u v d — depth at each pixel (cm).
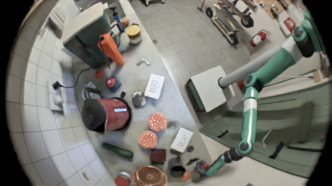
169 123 50.7
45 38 19.9
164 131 50.0
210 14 164.7
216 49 162.7
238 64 162.4
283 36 65.9
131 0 164.3
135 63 54.2
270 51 41.1
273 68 29.2
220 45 165.2
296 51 14.3
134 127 49.2
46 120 19.7
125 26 58.0
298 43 10.9
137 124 49.5
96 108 28.0
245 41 154.5
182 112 52.0
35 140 9.5
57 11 20.2
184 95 145.6
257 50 137.4
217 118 143.5
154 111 51.1
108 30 33.6
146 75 53.6
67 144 27.2
